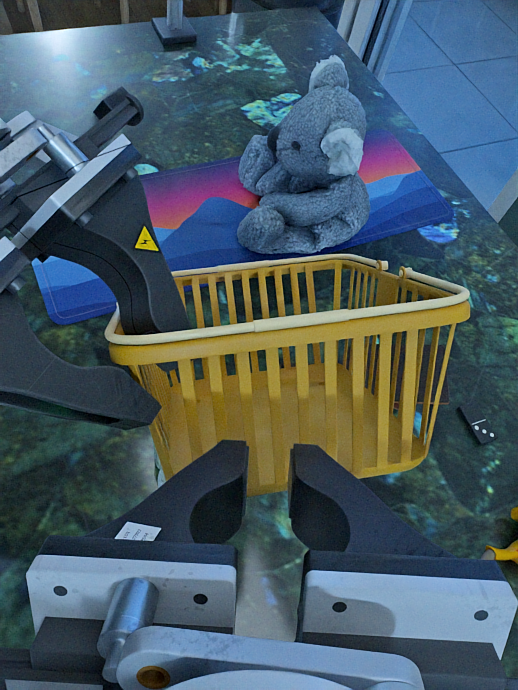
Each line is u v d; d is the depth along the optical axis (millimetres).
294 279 348
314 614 110
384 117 876
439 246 744
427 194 794
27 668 108
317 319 185
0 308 157
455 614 109
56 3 2177
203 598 109
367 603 109
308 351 624
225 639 94
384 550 131
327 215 656
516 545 508
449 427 601
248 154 707
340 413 298
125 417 180
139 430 545
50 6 2160
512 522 555
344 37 1883
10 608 449
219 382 193
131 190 198
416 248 735
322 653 94
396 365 263
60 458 519
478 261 741
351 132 543
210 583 108
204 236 687
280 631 471
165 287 202
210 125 801
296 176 641
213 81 856
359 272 316
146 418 186
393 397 267
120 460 526
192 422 198
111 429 541
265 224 629
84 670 107
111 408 177
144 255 197
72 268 632
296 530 167
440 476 569
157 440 202
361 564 113
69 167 176
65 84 798
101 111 214
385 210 763
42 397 161
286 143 600
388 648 109
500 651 113
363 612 110
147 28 903
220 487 155
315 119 568
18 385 157
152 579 108
